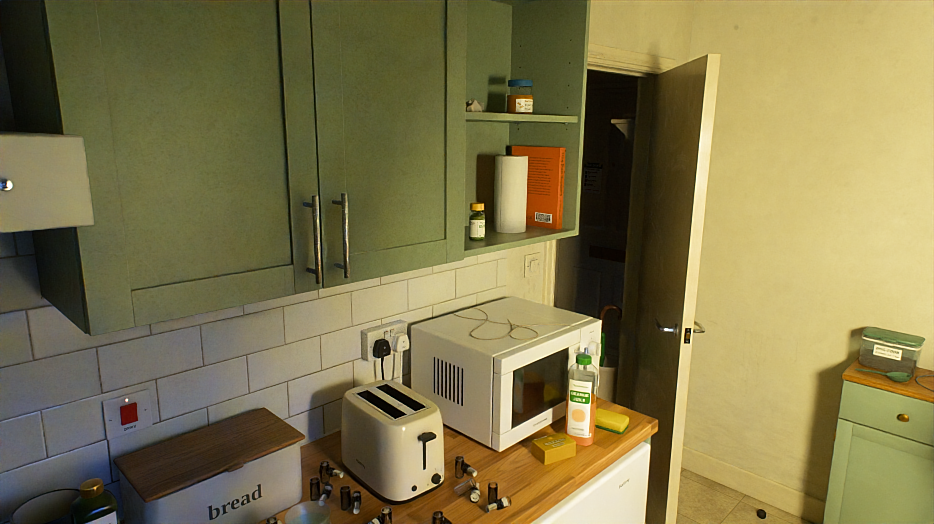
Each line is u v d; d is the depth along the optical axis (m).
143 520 1.113
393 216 1.284
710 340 2.936
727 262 2.822
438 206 1.375
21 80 0.959
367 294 1.648
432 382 1.668
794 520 2.724
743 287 2.786
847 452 2.296
